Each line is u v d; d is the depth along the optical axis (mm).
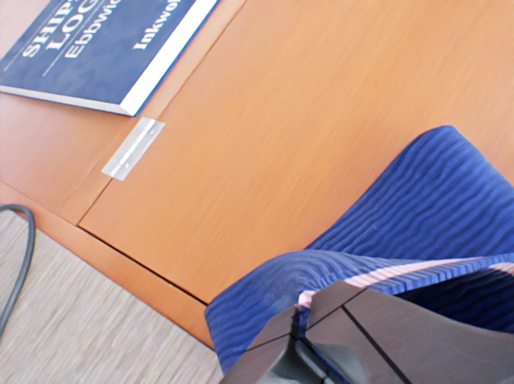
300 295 109
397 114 227
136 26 372
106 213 298
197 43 351
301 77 275
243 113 283
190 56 346
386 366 60
